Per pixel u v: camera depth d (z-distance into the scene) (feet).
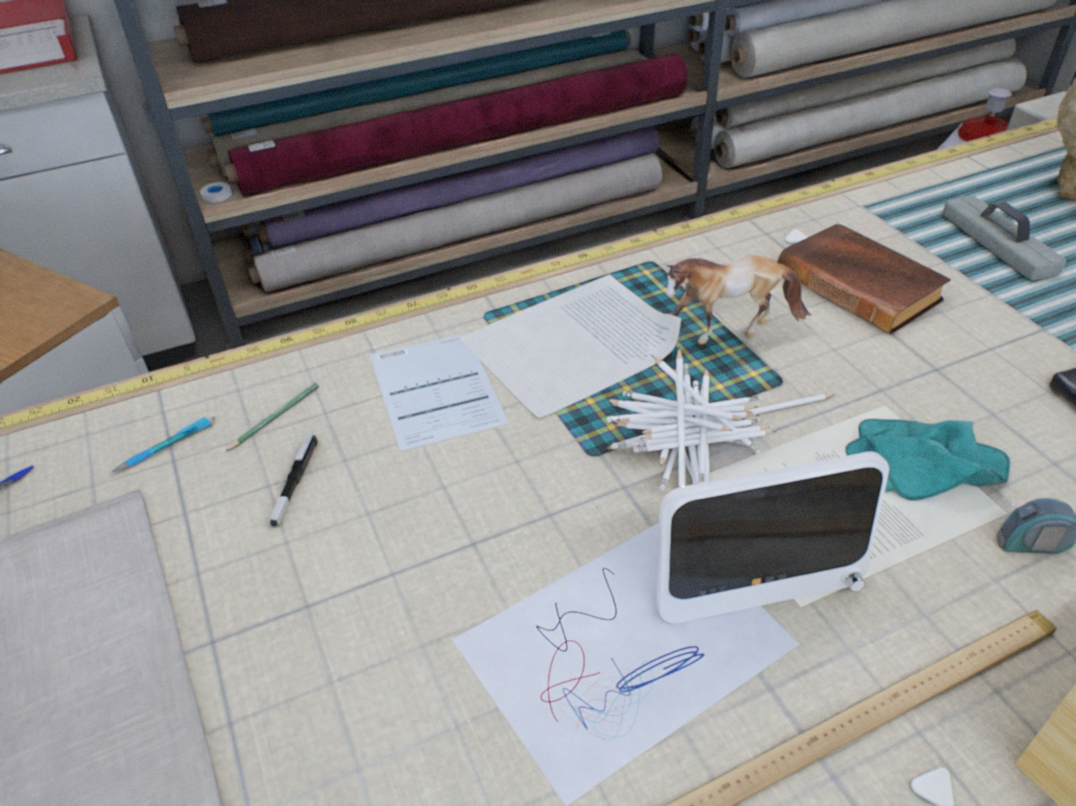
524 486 3.566
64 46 6.983
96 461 3.738
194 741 2.783
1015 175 5.306
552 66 9.355
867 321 4.301
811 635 3.023
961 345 4.146
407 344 4.267
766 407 3.833
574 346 4.206
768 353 4.142
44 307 5.226
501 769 2.708
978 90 11.392
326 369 4.145
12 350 4.930
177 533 3.434
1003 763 2.679
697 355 4.134
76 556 3.341
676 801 2.599
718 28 9.056
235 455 3.741
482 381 4.046
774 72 10.002
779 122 10.490
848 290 4.310
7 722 2.848
